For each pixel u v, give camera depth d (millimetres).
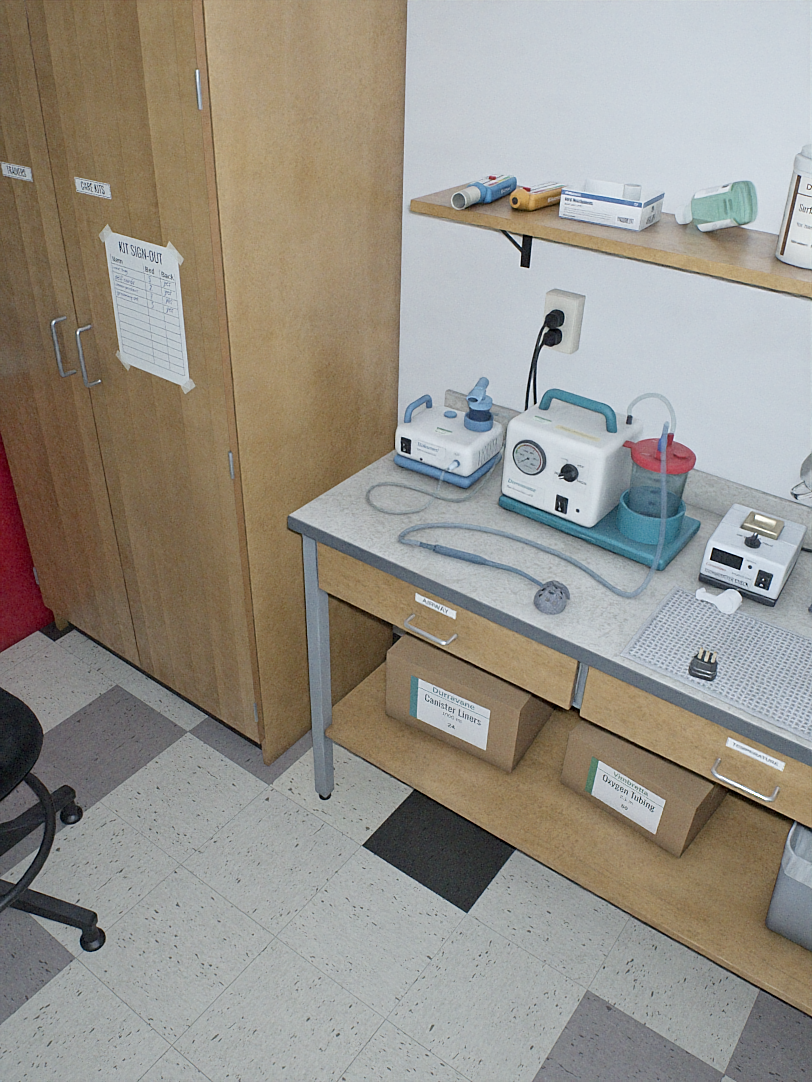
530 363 1928
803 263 1327
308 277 1772
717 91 1458
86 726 2410
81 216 1725
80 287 1833
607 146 1614
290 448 1920
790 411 1629
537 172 1720
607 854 1802
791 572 1602
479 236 1862
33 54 1598
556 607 1496
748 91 1430
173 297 1664
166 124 1475
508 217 1529
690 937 1645
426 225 1929
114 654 2650
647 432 1831
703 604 1531
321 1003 1783
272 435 1855
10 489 2478
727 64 1430
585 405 1645
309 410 1927
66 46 1536
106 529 2225
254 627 2048
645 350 1752
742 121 1456
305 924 1933
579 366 1858
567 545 1679
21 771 1637
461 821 2180
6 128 1747
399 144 1855
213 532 1935
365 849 2104
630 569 1618
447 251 1927
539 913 1970
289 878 2031
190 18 1342
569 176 1684
